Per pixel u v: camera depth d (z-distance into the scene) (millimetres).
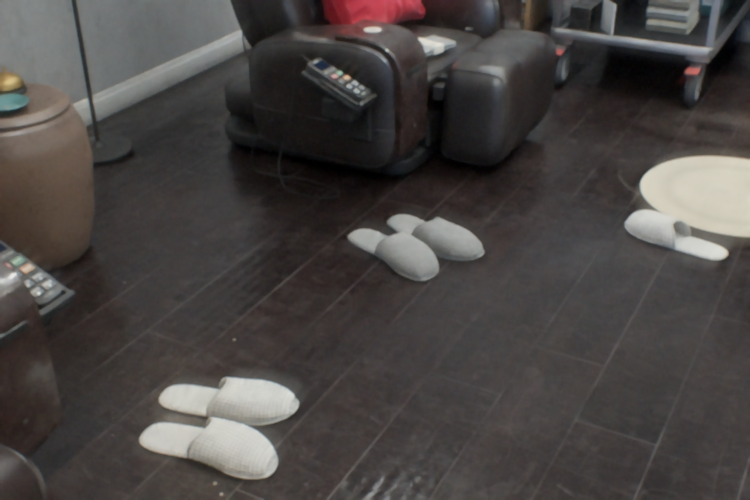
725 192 2616
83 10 3003
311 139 2669
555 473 1669
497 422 1790
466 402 1843
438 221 2377
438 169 2785
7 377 1468
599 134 2998
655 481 1649
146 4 3249
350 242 2407
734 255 2325
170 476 1675
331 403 1846
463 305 2145
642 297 2164
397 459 1705
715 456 1702
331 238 2427
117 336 2055
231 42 3699
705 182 2673
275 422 1796
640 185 2667
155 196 2652
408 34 2537
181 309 2145
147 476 1676
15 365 1477
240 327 2079
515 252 2352
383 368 1942
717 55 3661
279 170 2694
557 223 2482
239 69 2916
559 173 2750
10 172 2108
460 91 2620
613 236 2417
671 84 3387
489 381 1900
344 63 2493
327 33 2553
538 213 2533
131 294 2204
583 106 3211
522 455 1710
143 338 2047
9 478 1240
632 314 2104
